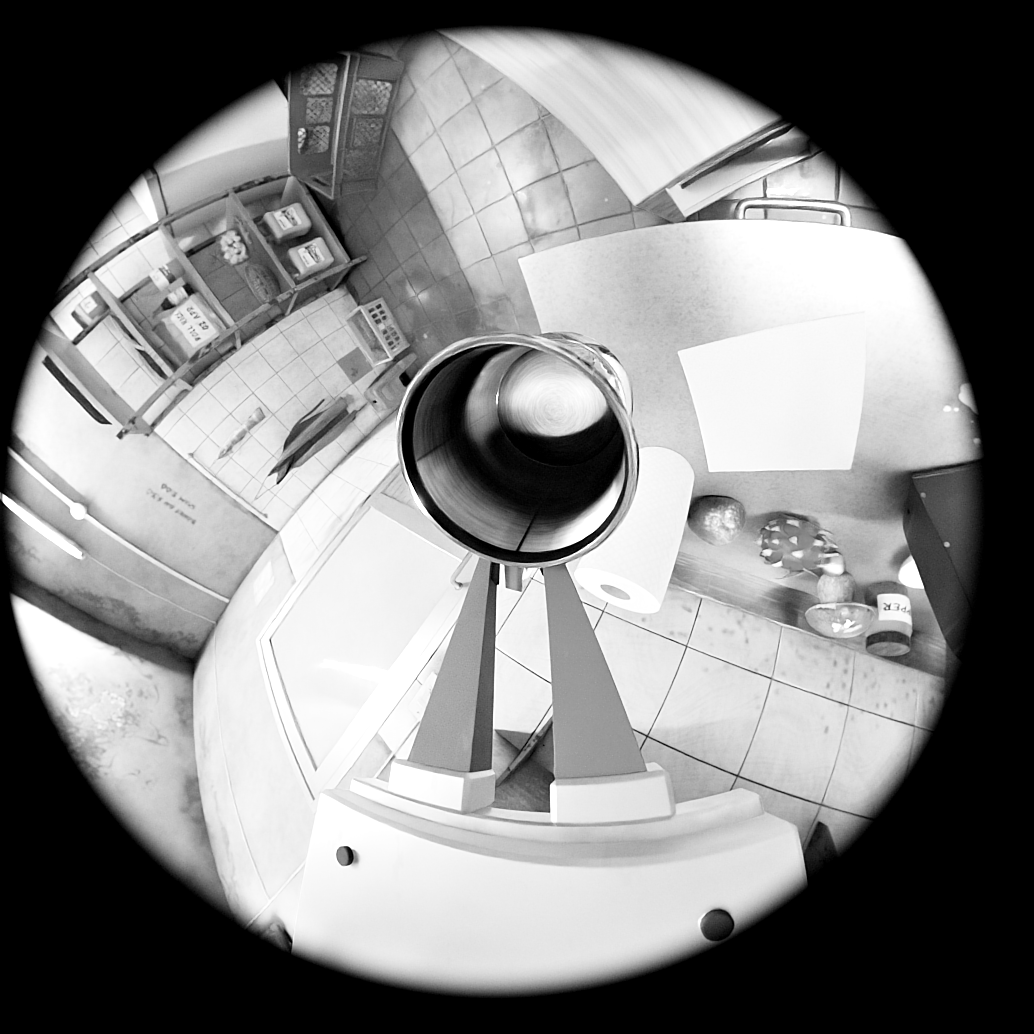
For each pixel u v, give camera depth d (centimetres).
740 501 31.4
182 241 44.0
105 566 57.0
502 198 57.6
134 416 49.0
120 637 59.9
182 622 98.6
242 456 119.9
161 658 79.5
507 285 90.6
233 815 34.5
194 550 104.4
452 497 11.1
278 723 58.1
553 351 5.1
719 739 27.4
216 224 52.5
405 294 119.2
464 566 69.8
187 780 40.1
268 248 65.4
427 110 30.1
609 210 47.8
